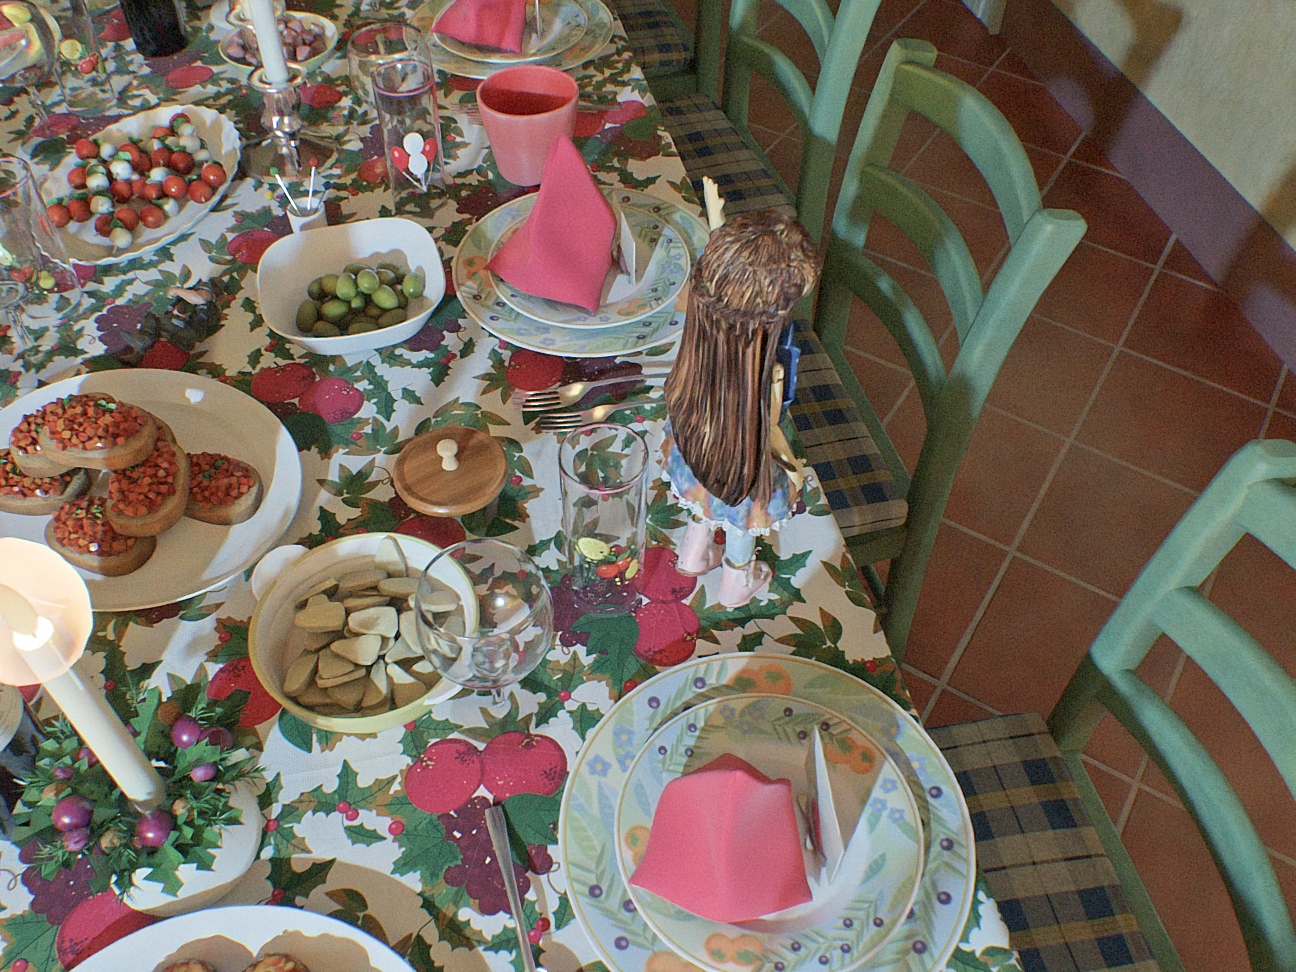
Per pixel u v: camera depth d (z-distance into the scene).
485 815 0.744
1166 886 1.485
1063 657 1.725
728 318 0.657
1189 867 1.502
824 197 1.661
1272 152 2.123
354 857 0.723
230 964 0.670
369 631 0.792
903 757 0.757
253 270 1.121
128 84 1.363
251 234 1.161
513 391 1.011
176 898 0.692
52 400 0.978
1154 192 2.506
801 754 0.759
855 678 0.793
